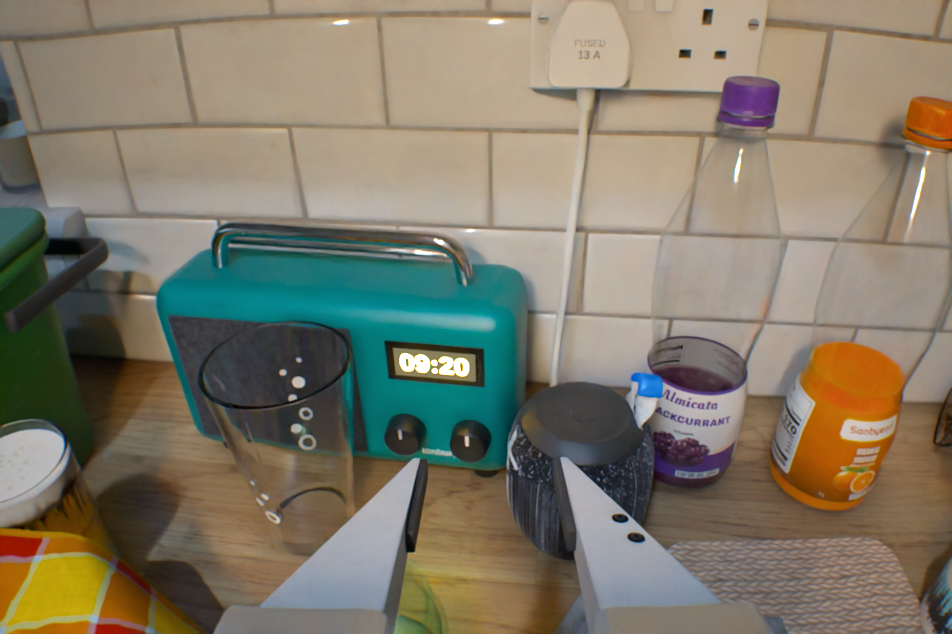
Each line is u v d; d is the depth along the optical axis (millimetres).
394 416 448
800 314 518
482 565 423
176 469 496
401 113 463
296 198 508
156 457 507
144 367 611
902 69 409
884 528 440
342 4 427
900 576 400
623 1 387
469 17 426
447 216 502
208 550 431
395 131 472
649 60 404
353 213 509
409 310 409
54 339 451
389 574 119
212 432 486
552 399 408
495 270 445
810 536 438
